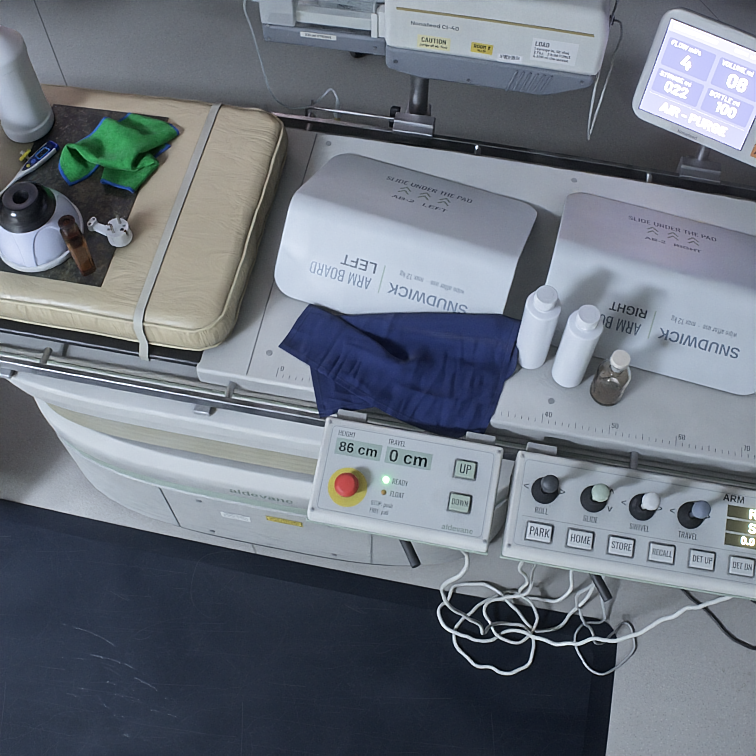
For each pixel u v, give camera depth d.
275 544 2.025
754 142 1.483
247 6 2.968
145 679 1.955
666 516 1.296
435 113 2.721
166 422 1.598
